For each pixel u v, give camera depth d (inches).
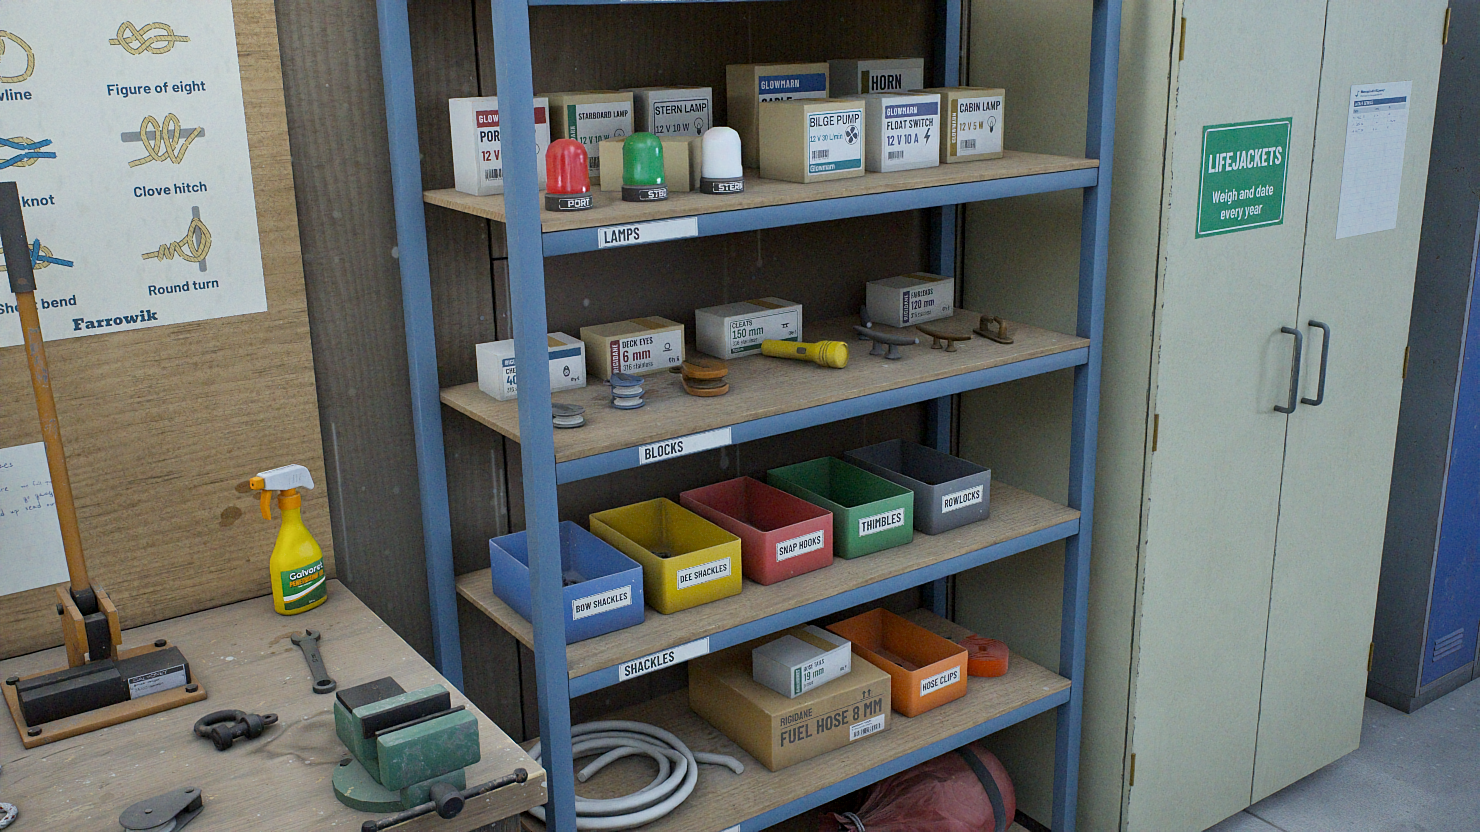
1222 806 118.02
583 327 92.25
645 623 85.56
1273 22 98.66
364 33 82.55
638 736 97.11
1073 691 107.11
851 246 107.64
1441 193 128.05
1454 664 142.74
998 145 96.94
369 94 83.52
